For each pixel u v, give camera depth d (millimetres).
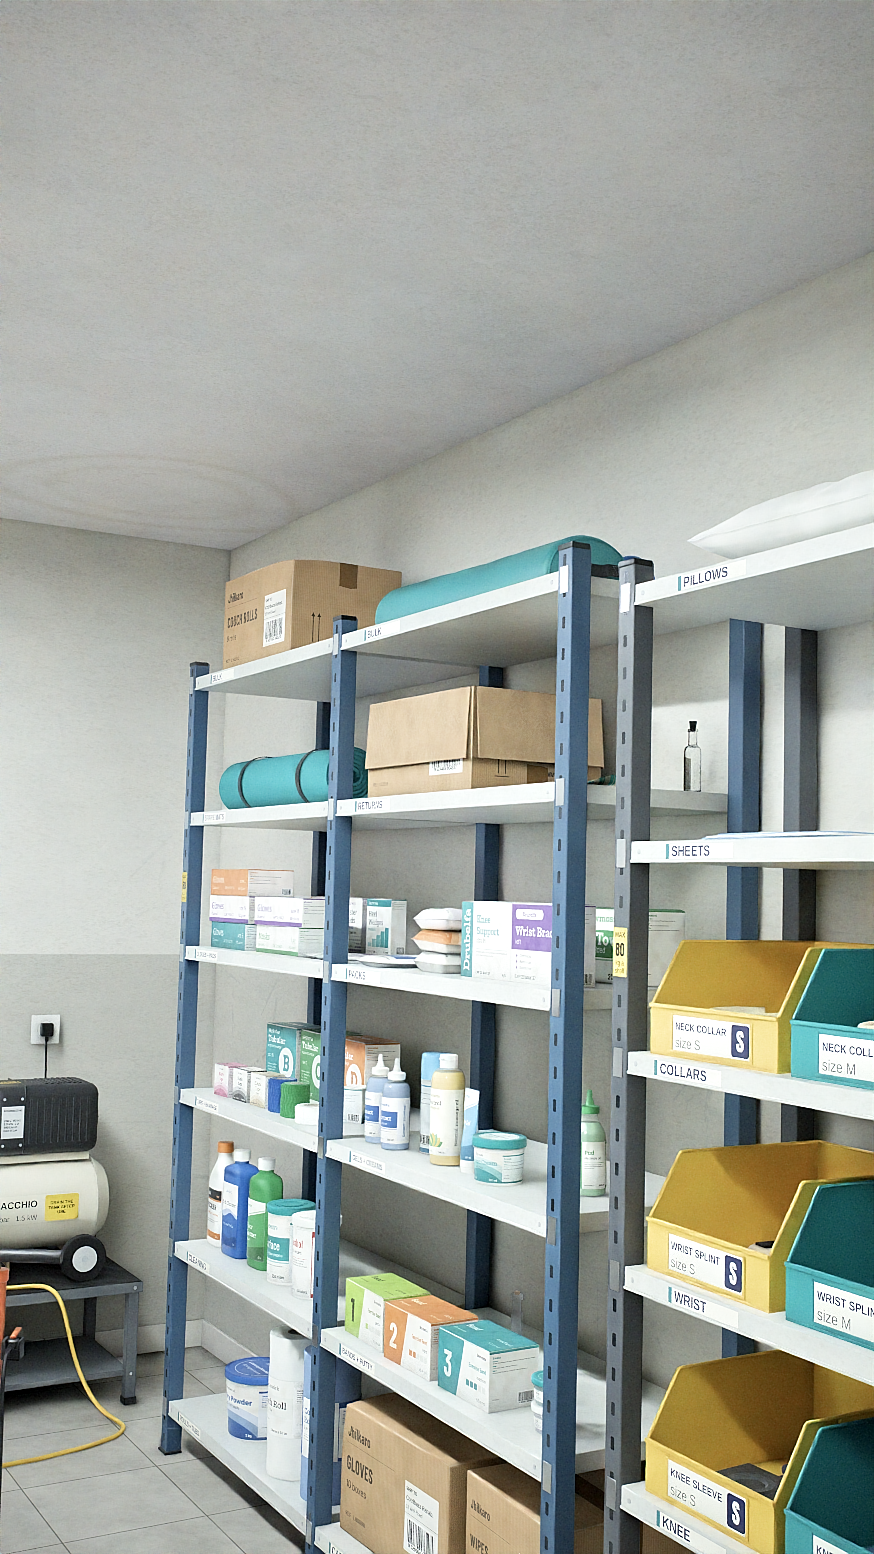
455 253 2581
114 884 4662
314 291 2761
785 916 2541
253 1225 3600
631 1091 2328
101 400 3417
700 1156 2352
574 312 2829
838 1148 2427
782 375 2702
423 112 2116
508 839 3386
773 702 2672
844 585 2192
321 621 3651
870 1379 1873
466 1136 2827
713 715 2809
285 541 4539
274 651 3675
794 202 2360
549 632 2943
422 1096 3020
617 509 3105
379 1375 2896
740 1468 2264
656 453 3004
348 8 1871
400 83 2042
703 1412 2322
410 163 2266
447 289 2736
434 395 3324
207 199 2402
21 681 4553
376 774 3148
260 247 2577
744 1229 2385
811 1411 2433
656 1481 2242
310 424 3555
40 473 4043
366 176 2311
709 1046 2199
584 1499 2634
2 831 4502
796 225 2441
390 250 2576
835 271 2602
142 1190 4655
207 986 4794
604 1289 2990
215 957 3724
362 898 3975
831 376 2596
